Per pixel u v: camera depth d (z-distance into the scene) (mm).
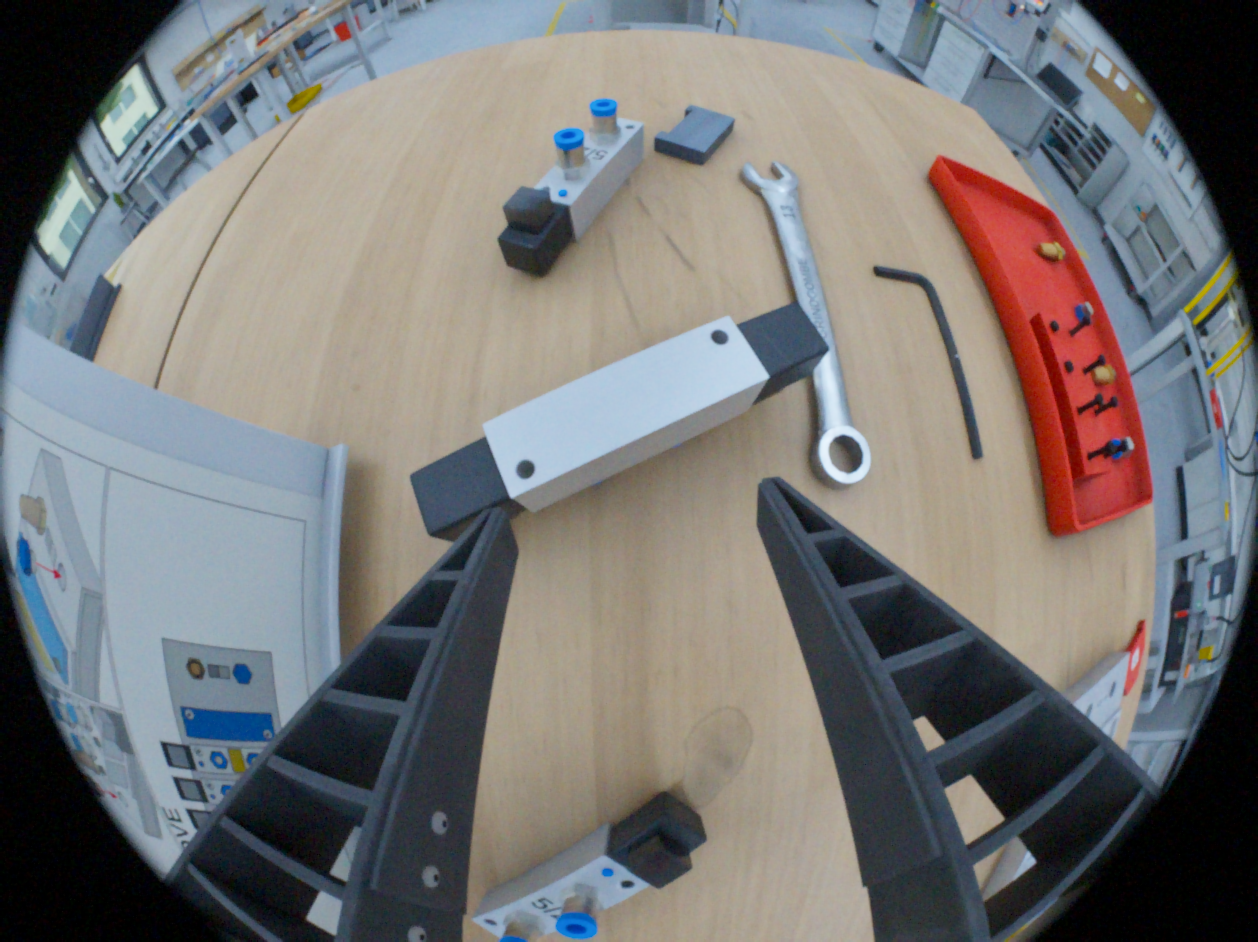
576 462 107
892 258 180
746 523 146
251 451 113
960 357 164
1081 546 135
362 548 145
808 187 193
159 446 78
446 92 237
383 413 160
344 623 137
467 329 169
